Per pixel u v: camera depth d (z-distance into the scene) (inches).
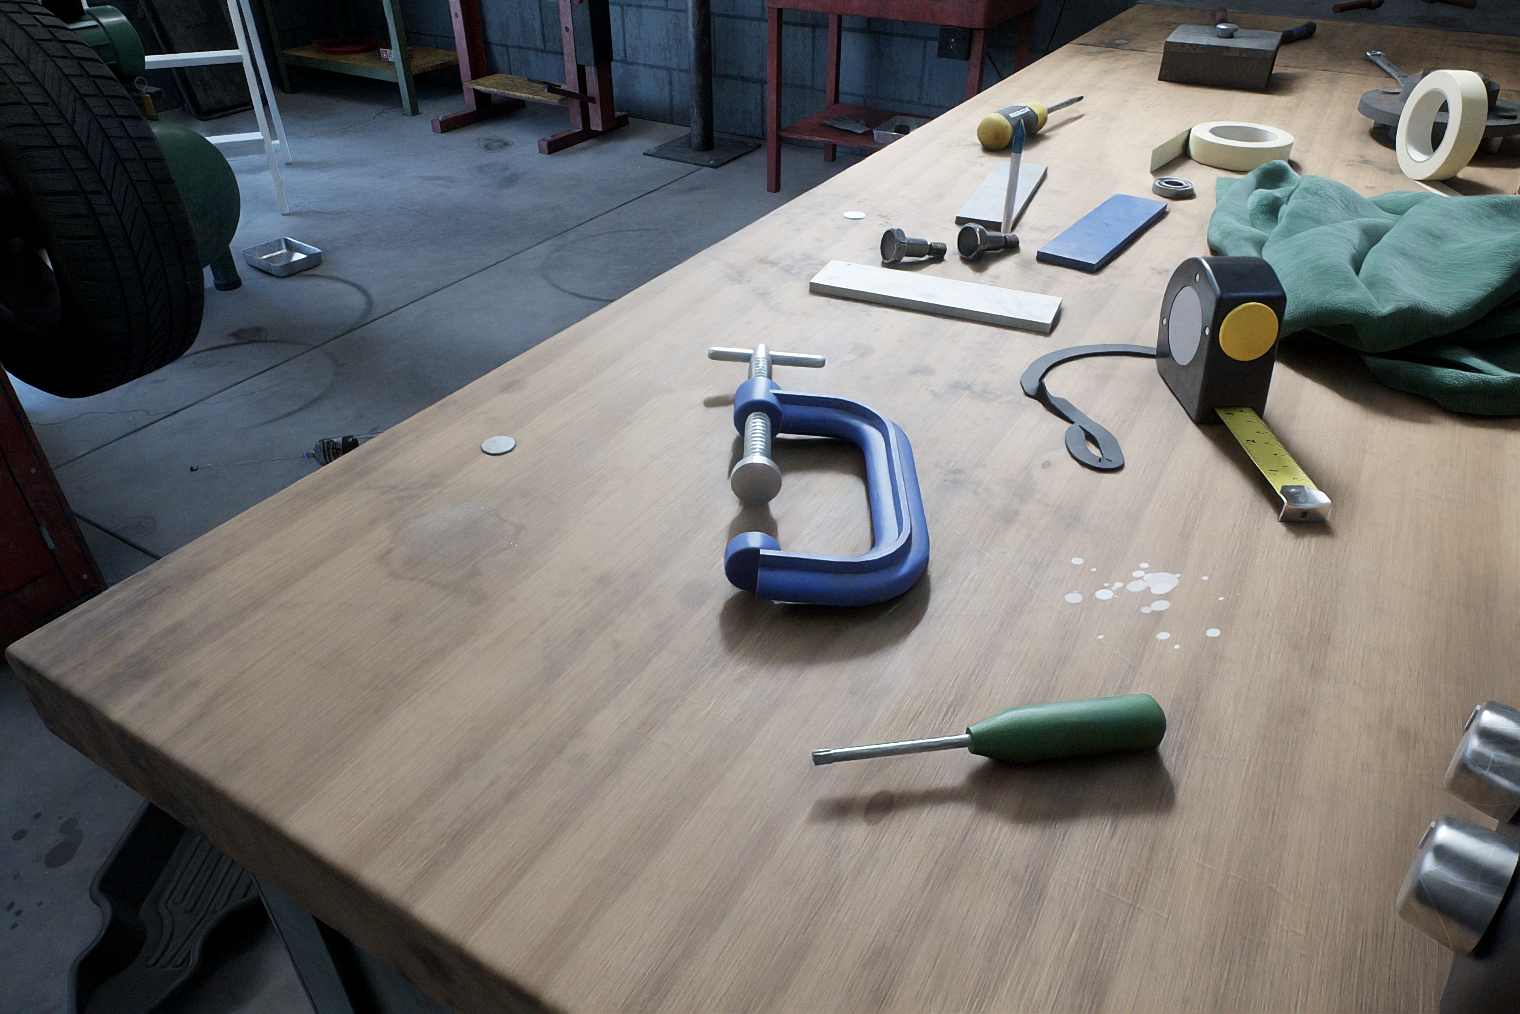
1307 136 36.80
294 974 47.55
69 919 49.85
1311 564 16.25
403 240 125.98
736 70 159.59
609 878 11.51
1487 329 21.91
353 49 182.42
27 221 62.97
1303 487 17.44
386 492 17.87
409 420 19.93
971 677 14.15
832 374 21.56
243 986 47.07
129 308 59.85
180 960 47.10
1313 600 15.52
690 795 12.47
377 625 15.01
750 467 16.94
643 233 128.20
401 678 14.11
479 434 19.50
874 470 17.41
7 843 53.45
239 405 91.85
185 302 63.34
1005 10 118.88
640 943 10.86
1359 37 52.04
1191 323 19.96
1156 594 15.63
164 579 15.88
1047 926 11.03
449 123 166.48
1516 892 8.27
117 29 97.11
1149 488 18.03
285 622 15.06
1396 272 22.01
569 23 152.14
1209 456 18.91
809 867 11.63
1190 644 14.71
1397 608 15.38
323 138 163.32
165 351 65.57
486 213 134.20
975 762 12.90
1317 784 12.63
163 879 51.62
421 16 187.51
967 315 23.85
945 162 34.08
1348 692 13.93
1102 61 47.17
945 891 11.38
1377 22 55.10
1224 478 18.30
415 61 177.95
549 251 123.06
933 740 12.63
